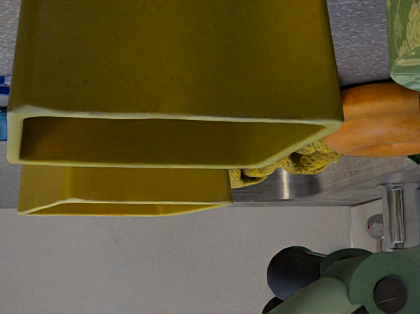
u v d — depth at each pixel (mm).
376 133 586
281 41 242
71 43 227
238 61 237
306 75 241
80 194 413
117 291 1372
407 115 581
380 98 585
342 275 149
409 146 636
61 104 223
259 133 312
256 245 1443
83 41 228
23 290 1335
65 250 1360
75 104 224
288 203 1385
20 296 1332
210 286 1412
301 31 243
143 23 233
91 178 417
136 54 231
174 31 235
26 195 469
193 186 440
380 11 448
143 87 229
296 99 238
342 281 148
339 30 479
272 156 298
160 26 234
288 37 242
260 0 243
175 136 314
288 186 1355
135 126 310
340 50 519
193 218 1422
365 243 1426
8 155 285
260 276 1436
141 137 311
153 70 231
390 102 583
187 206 491
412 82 235
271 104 237
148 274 1389
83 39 228
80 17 229
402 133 584
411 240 1142
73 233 1367
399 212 1145
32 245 1348
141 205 515
